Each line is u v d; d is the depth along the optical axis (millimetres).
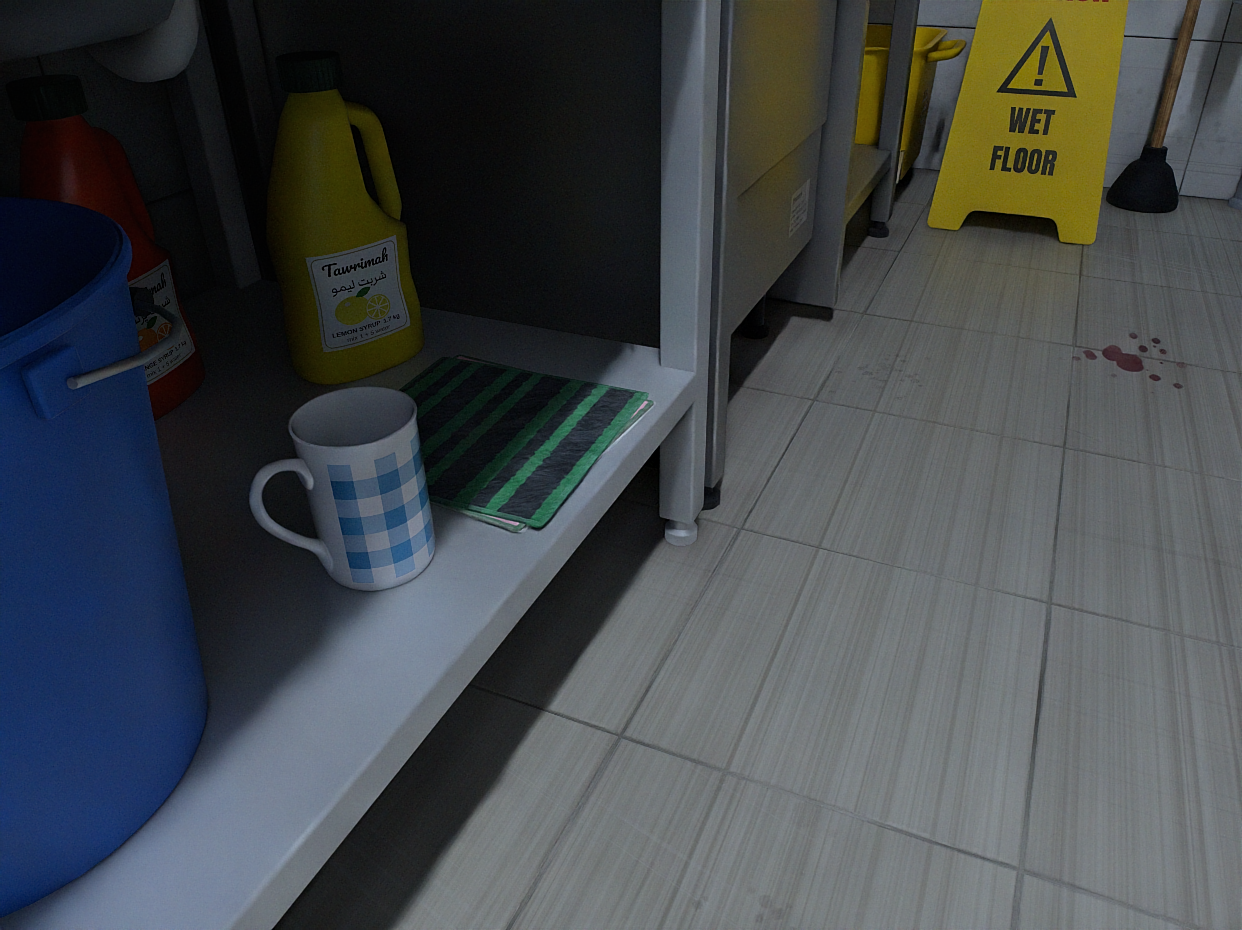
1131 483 1028
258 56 978
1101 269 1580
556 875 637
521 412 766
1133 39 1832
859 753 720
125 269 369
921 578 897
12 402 313
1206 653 802
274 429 763
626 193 894
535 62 866
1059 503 1002
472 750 730
